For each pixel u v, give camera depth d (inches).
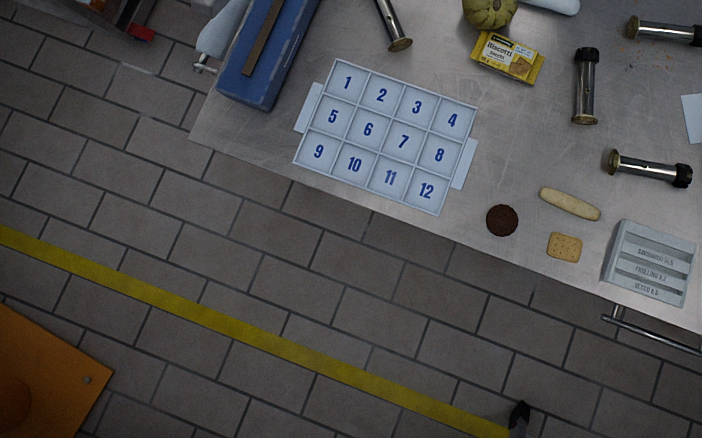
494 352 71.71
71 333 72.42
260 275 73.59
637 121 43.08
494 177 42.37
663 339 44.31
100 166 76.28
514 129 43.02
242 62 41.24
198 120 43.28
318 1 44.41
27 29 79.85
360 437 70.00
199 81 78.34
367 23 44.61
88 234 74.66
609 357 71.53
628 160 41.27
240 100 41.33
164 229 74.72
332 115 43.12
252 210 75.10
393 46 42.75
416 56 44.10
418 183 42.16
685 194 42.06
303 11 42.16
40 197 75.57
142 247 74.32
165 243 74.39
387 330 72.27
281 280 73.46
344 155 42.57
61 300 73.16
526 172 42.42
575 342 71.87
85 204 75.37
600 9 44.71
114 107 77.74
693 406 70.43
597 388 70.87
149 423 70.43
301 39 43.79
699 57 43.96
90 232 74.70
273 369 71.49
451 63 43.99
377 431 70.12
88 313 72.85
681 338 71.89
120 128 77.21
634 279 40.00
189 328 72.45
